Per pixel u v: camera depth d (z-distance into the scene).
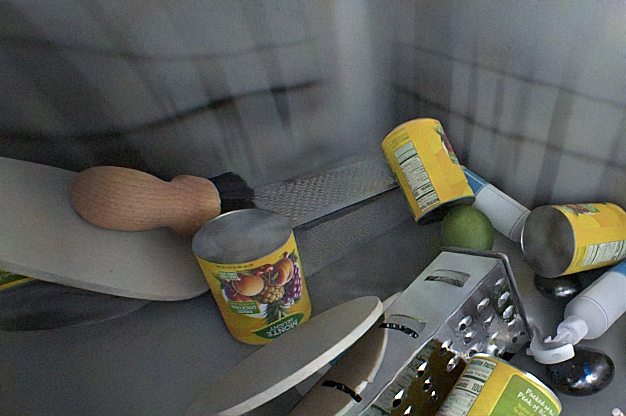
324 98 0.599
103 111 0.424
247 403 0.265
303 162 0.611
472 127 0.565
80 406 0.348
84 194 0.361
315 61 0.565
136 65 0.428
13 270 0.320
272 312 0.382
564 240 0.431
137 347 0.385
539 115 0.507
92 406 0.347
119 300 0.394
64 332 0.394
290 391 0.370
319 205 0.461
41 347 0.383
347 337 0.295
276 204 0.449
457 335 0.326
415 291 0.354
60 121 0.412
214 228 0.365
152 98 0.442
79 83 0.412
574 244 0.422
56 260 0.333
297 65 0.547
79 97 0.413
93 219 0.363
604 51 0.438
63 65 0.405
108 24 0.413
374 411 0.273
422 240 0.548
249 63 0.498
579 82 0.465
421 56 0.557
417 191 0.483
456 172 0.494
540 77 0.486
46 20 0.397
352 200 0.483
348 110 0.639
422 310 0.330
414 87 0.585
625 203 0.500
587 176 0.510
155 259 0.387
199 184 0.403
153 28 0.430
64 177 0.398
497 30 0.487
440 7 0.511
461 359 0.333
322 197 0.477
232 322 0.383
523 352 0.432
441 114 0.582
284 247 0.362
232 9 0.468
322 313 0.407
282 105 0.550
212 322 0.414
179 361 0.378
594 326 0.417
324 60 0.576
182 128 0.468
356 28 0.584
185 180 0.403
